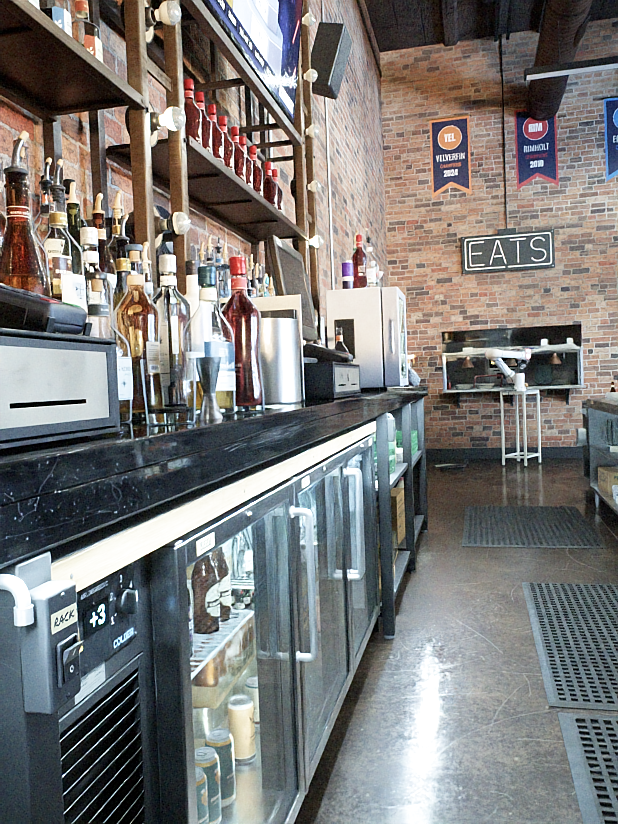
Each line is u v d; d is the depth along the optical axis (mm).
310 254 3892
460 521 5579
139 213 1872
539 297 9475
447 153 9657
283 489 1599
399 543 4311
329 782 2013
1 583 580
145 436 773
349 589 2350
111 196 2360
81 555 768
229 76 3571
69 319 778
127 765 1033
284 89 3332
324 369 2104
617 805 1839
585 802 1864
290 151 4745
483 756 2118
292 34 3375
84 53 1565
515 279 9537
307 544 1649
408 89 9765
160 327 1364
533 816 1822
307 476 1826
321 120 5781
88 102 1851
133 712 1028
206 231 3196
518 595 3651
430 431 9883
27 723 603
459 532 5185
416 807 1879
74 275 1273
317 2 5769
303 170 3636
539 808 1854
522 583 3845
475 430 9740
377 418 3072
